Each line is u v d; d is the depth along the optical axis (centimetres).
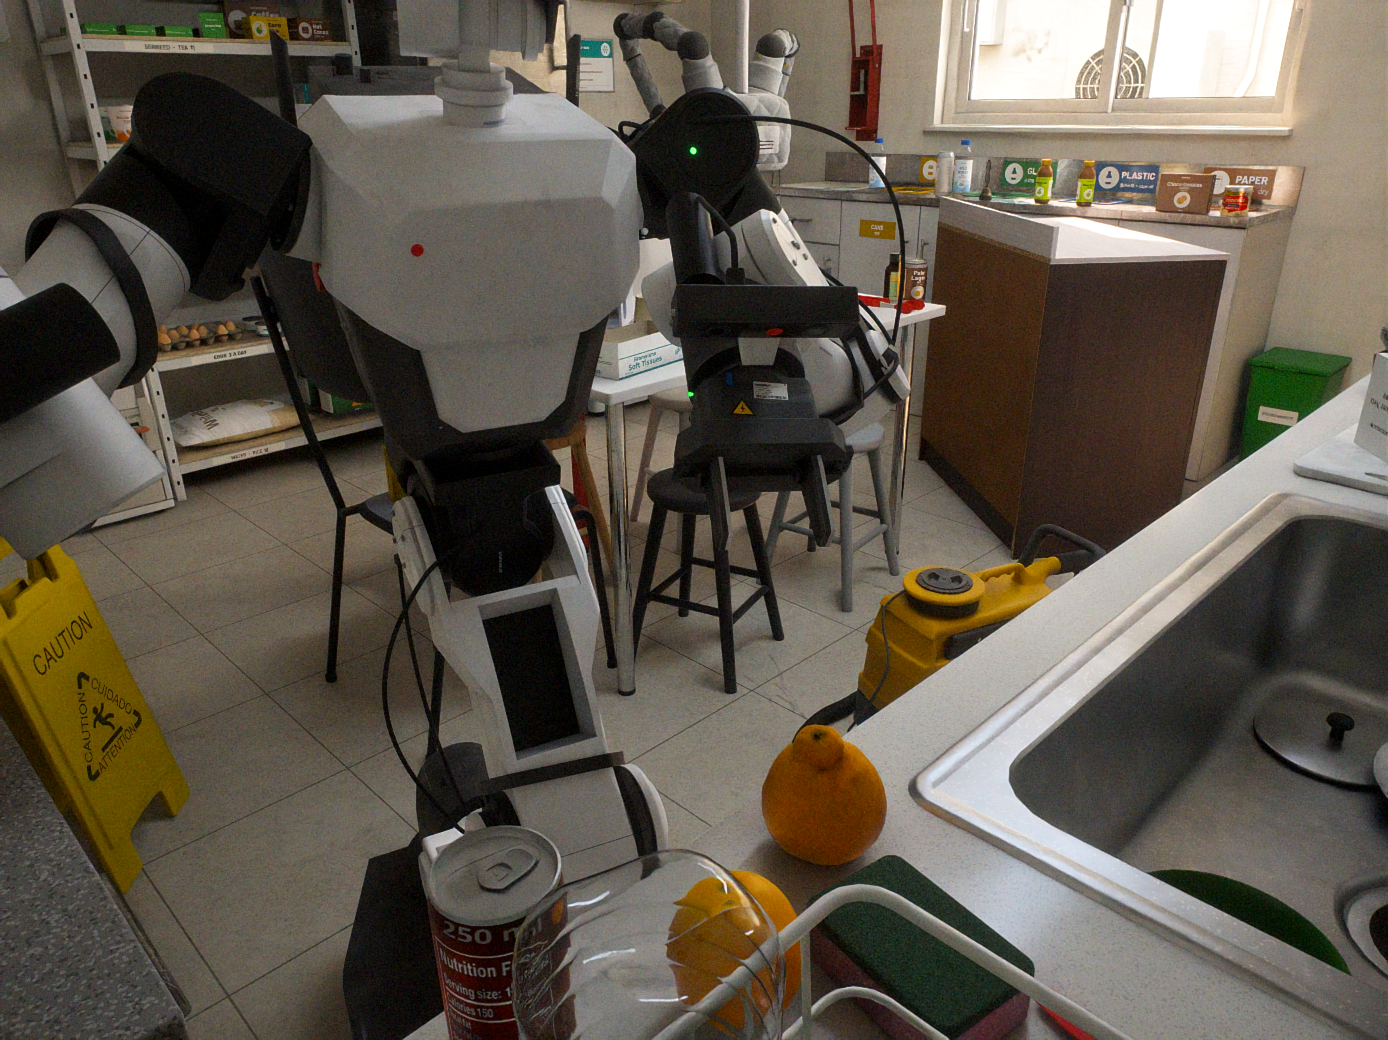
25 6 307.4
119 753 176.4
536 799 95.5
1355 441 119.1
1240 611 94.7
